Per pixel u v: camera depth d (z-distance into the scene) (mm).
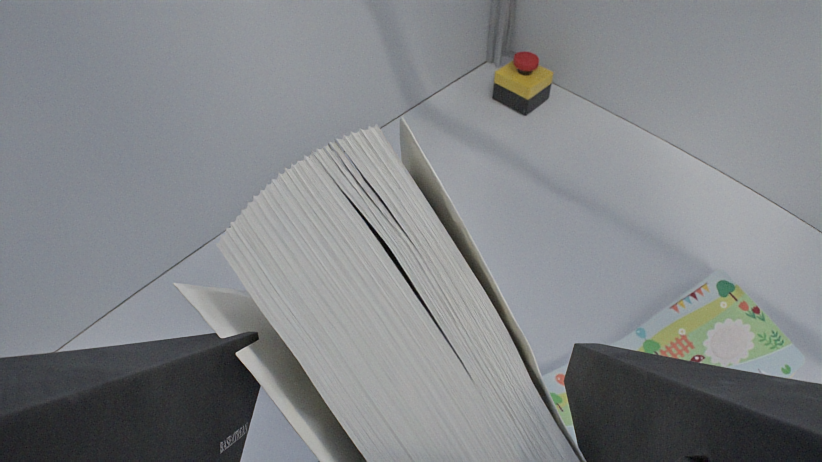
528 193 803
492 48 997
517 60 886
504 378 94
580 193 803
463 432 93
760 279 700
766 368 560
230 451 93
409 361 95
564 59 938
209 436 83
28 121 471
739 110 761
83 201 564
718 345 587
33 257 544
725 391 58
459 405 94
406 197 100
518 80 892
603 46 871
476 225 763
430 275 98
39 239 541
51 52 456
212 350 85
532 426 92
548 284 699
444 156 853
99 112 528
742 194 806
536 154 857
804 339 635
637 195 802
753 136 766
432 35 870
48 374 52
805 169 728
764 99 723
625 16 813
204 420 81
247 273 99
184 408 73
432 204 119
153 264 686
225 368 91
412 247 98
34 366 55
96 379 53
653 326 618
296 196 101
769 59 686
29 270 547
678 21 756
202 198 696
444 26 880
